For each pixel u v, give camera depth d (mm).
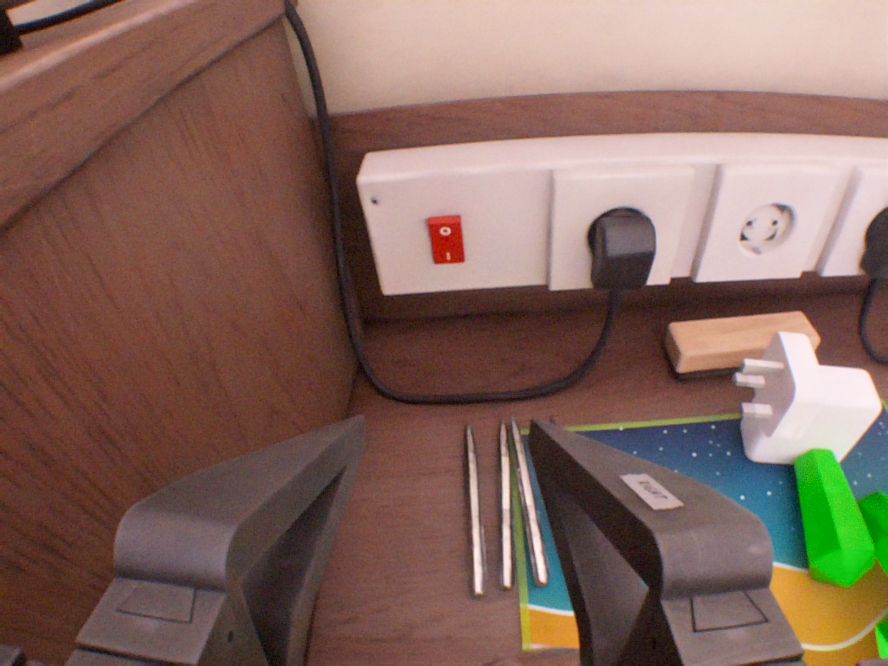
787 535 238
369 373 337
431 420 329
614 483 89
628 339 362
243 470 92
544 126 292
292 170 262
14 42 142
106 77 107
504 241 307
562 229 287
